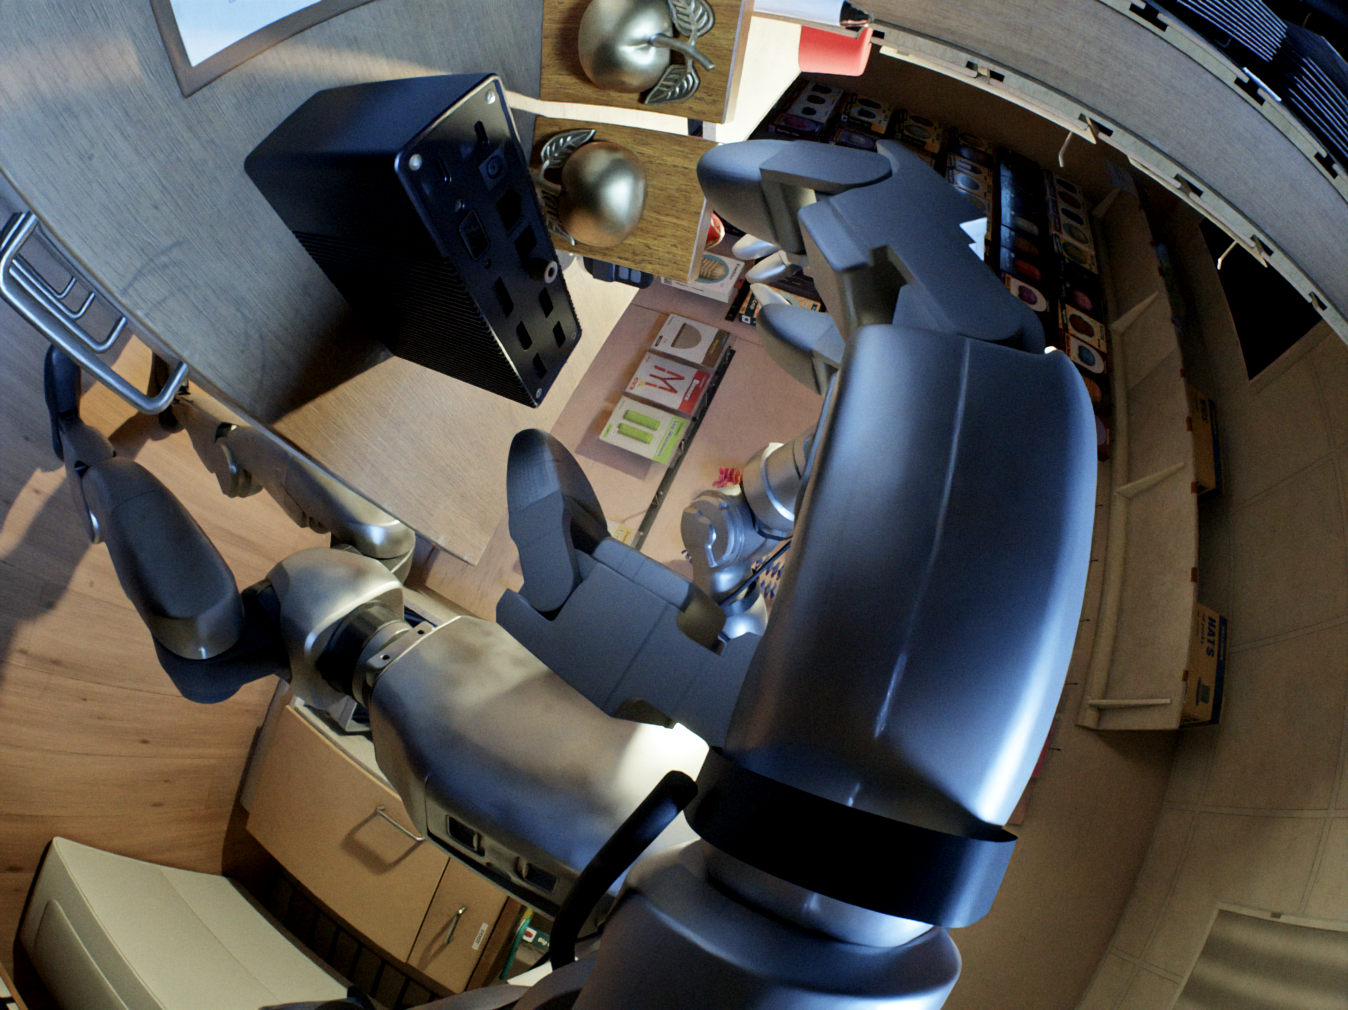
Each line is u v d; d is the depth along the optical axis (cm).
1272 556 106.3
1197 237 178.2
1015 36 23.8
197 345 12.1
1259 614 105.5
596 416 173.1
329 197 11.2
